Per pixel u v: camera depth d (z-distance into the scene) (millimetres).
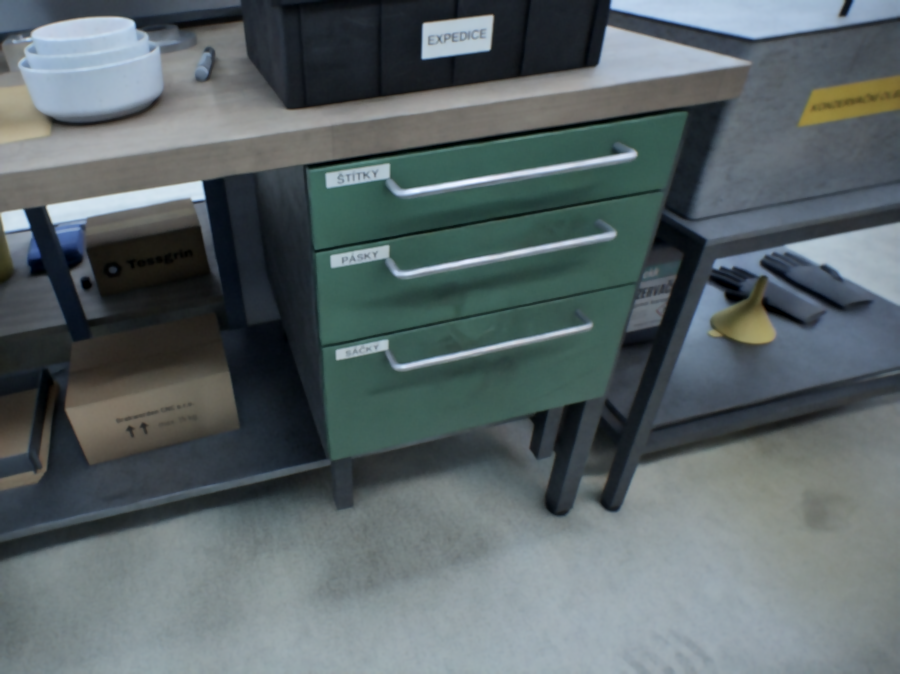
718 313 1333
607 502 1180
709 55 696
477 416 889
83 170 554
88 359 1157
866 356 1215
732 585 1050
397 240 680
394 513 1217
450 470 1296
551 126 645
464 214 682
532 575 1088
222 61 843
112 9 1031
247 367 1339
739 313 1278
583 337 847
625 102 649
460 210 677
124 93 622
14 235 1918
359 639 1017
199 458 1130
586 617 1021
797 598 1026
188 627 1054
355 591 1087
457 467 1301
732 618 1005
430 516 1205
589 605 1037
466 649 992
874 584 1039
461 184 614
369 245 675
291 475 1315
